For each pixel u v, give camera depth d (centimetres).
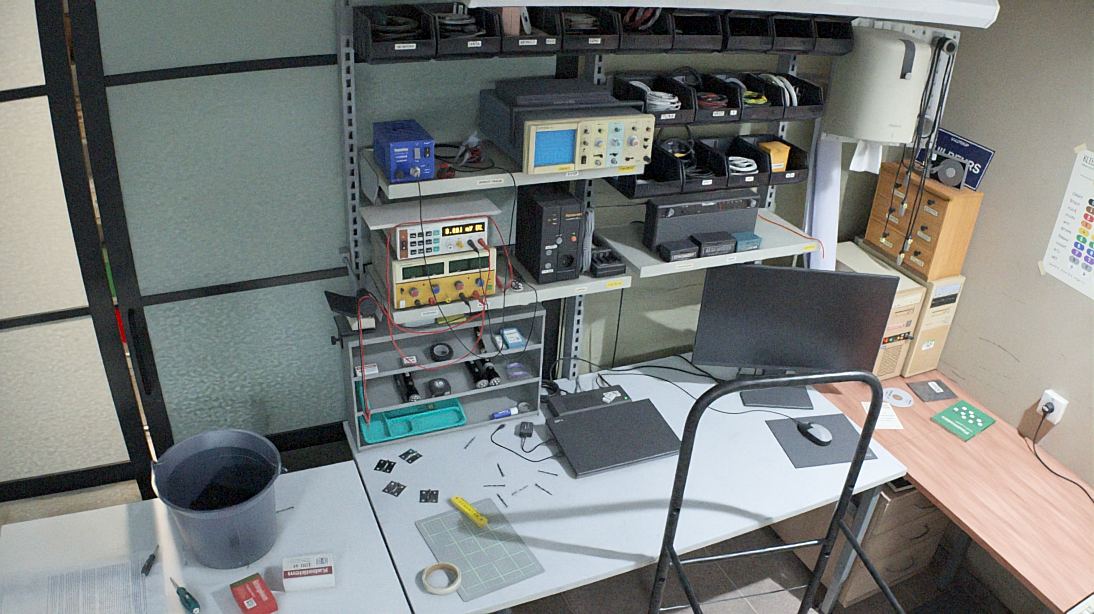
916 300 264.3
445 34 176.8
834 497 221.9
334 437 246.4
